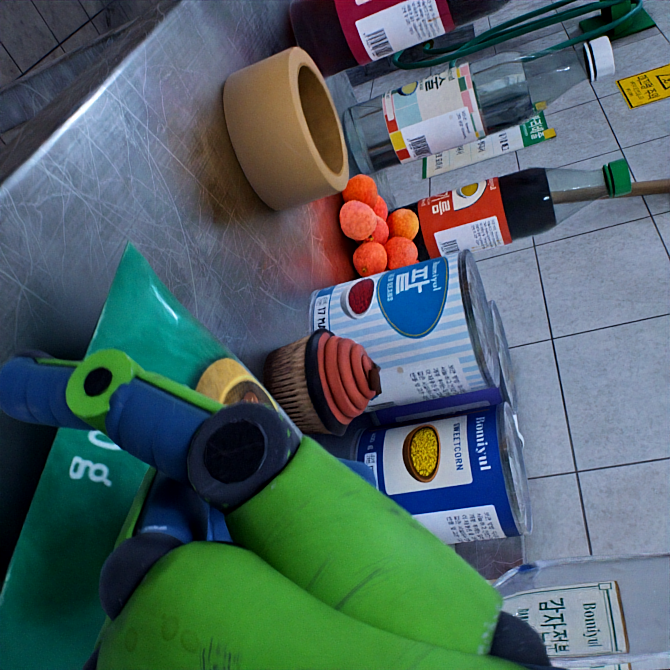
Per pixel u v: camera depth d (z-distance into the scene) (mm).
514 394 569
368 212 556
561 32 1740
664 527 695
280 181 402
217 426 117
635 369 858
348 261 571
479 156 1431
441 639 84
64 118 254
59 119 254
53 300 227
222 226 360
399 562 91
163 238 302
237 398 256
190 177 337
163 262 298
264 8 497
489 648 85
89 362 138
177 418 122
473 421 454
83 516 186
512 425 508
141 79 310
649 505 719
